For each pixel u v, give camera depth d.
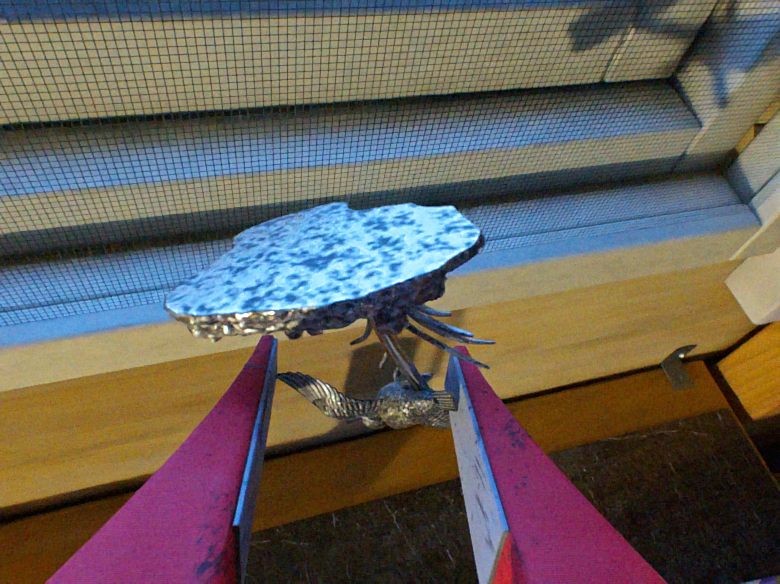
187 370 0.346
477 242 0.144
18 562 0.434
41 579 0.430
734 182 0.322
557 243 0.274
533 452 0.145
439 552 0.480
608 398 0.581
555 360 0.516
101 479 0.447
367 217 0.165
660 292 0.454
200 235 0.259
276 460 0.501
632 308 0.465
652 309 0.479
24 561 0.435
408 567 0.470
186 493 0.122
